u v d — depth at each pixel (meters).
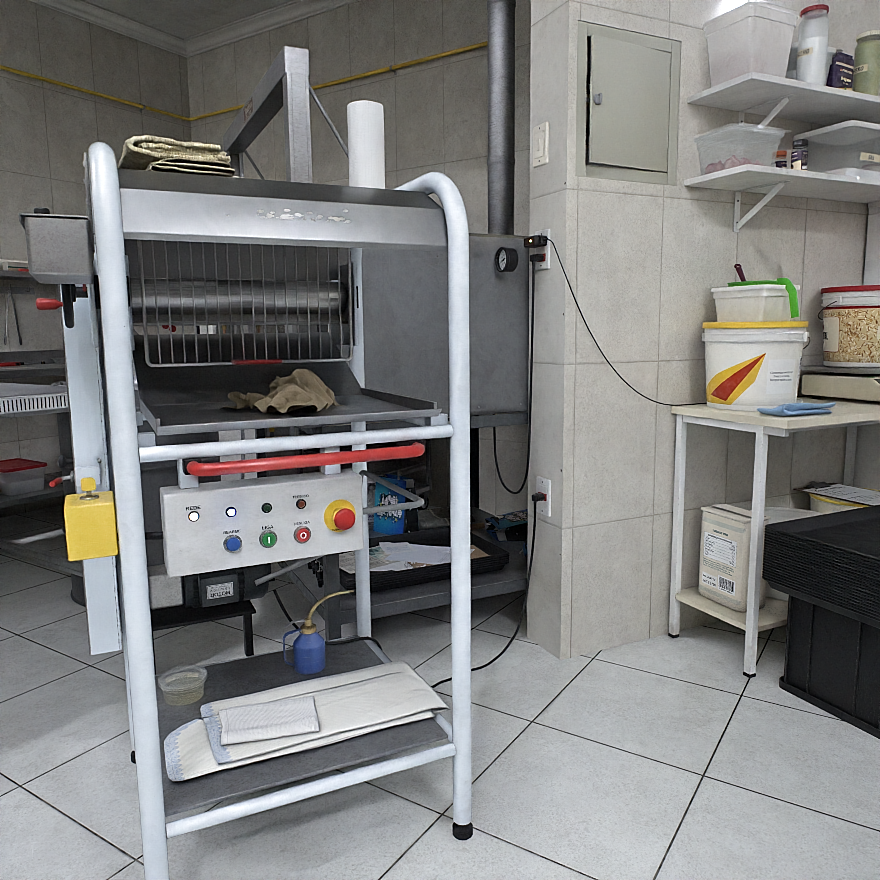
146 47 4.797
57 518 4.195
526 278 2.356
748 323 2.157
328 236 1.263
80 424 1.590
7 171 4.128
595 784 1.698
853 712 1.934
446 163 4.036
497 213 2.799
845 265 2.679
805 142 2.217
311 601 2.397
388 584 2.388
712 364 2.279
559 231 2.171
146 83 4.815
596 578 2.355
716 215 2.382
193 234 1.166
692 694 2.107
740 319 2.266
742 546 2.261
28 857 1.482
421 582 2.457
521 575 2.539
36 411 2.304
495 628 2.586
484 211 3.944
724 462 2.538
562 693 2.121
